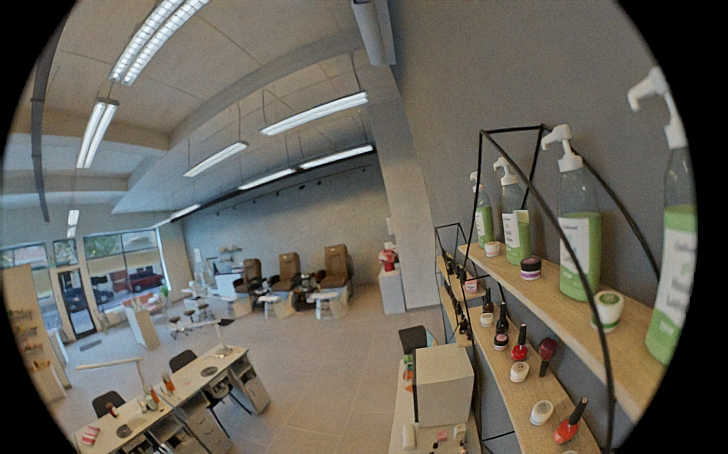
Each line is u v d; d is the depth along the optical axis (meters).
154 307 4.583
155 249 6.493
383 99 3.424
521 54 0.199
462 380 0.678
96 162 2.331
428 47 0.634
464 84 0.485
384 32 1.161
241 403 1.691
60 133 0.800
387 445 1.136
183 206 7.428
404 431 0.718
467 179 0.738
